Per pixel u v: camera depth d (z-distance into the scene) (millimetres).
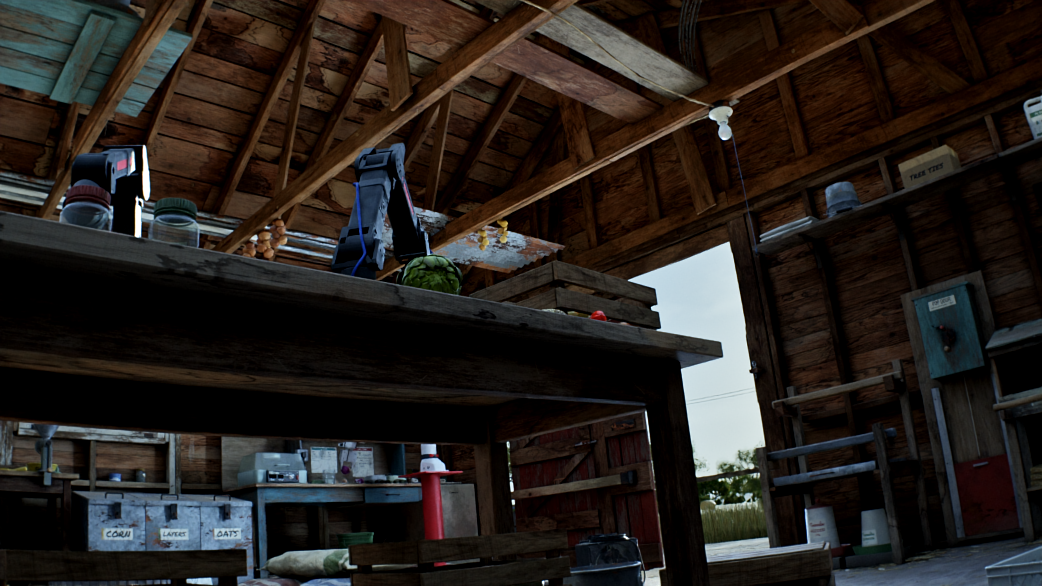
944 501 3779
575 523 5841
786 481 3952
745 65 3684
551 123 6454
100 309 947
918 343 4040
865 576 3194
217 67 4852
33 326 879
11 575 917
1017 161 3703
